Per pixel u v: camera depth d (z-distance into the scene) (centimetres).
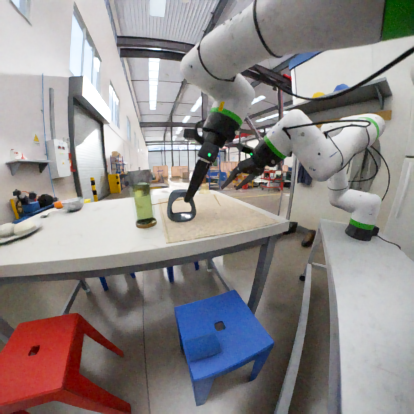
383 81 49.7
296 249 147.3
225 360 26.4
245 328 35.1
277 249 151.2
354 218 55.7
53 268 22.7
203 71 22.3
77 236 34.1
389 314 18.0
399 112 57.7
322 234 68.6
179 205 63.8
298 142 32.3
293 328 63.8
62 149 215.4
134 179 35.2
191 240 34.0
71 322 30.9
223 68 20.0
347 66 79.4
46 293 76.3
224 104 31.4
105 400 22.6
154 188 660.7
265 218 46.0
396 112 59.6
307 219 175.9
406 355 10.1
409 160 40.4
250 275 115.2
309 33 8.3
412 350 10.2
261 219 45.2
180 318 39.3
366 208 48.9
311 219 169.6
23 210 123.5
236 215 49.5
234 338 32.3
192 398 35.5
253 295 58.1
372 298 23.5
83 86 230.5
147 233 37.5
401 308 17.9
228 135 34.9
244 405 32.0
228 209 56.6
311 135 29.4
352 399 8.6
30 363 16.4
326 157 28.6
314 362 42.7
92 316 69.3
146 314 78.4
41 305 65.1
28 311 57.2
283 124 33.3
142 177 35.7
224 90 28.4
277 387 36.6
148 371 45.2
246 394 36.0
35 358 17.8
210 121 34.0
